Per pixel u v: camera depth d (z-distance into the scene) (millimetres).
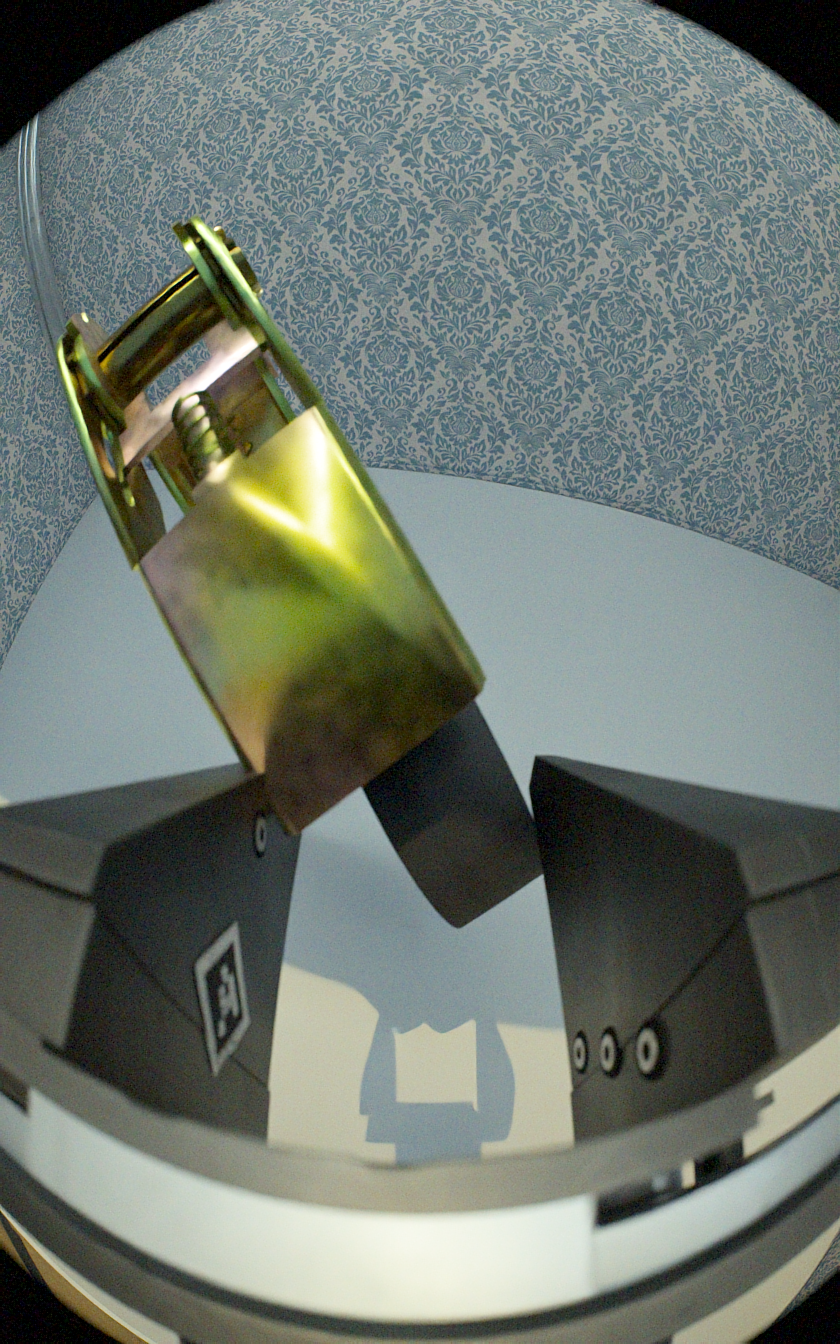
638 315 339
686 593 470
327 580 88
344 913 348
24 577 493
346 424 524
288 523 86
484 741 116
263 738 90
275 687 89
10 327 295
